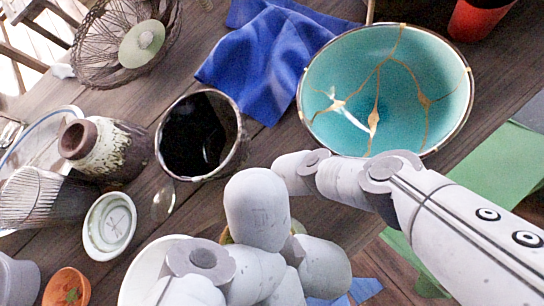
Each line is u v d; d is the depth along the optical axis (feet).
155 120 1.334
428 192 0.177
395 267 2.798
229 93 1.209
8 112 1.829
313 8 1.204
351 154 0.824
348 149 0.851
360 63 0.910
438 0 1.009
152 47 1.436
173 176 0.836
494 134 1.697
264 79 1.136
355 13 1.119
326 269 0.268
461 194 0.166
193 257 0.187
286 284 0.240
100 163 1.091
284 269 0.243
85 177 1.369
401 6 0.925
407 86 0.865
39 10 4.873
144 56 1.436
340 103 0.948
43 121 1.534
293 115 1.069
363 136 0.898
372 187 0.219
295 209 0.949
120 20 1.575
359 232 0.856
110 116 1.450
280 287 0.237
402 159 0.220
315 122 0.877
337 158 0.293
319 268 0.266
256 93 1.093
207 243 0.214
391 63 0.875
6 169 1.526
